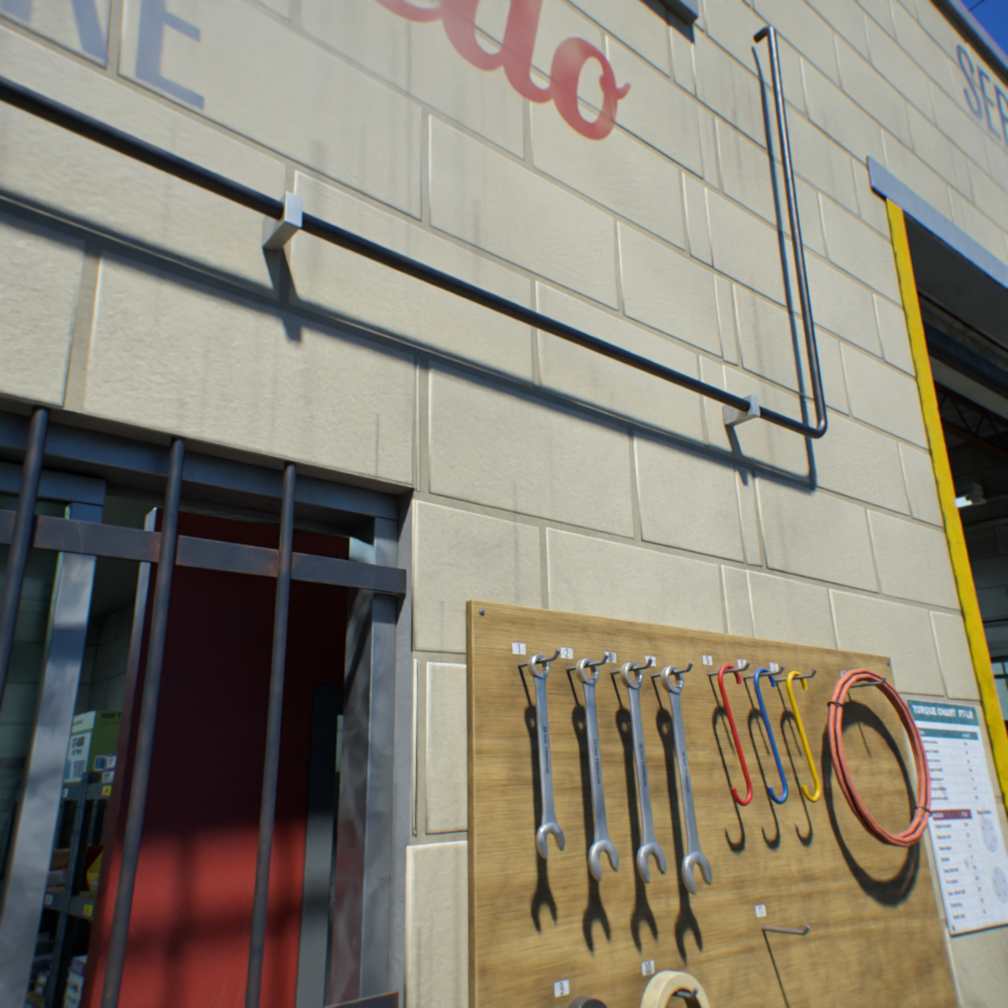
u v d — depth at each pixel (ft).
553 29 4.998
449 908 3.114
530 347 4.182
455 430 3.722
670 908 3.750
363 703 3.294
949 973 5.027
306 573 3.145
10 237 2.734
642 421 4.622
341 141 3.720
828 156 7.155
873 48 8.428
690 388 4.693
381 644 3.354
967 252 8.715
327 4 3.881
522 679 3.536
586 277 4.621
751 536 5.018
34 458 2.617
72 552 2.660
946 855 5.447
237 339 3.148
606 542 4.180
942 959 5.021
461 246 4.052
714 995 3.788
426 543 3.463
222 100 3.376
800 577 5.258
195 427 2.955
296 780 3.705
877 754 5.173
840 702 4.766
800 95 7.078
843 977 4.399
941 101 9.413
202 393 3.004
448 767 3.260
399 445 3.505
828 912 4.462
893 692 5.185
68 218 2.863
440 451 3.635
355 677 3.377
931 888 5.153
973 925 5.421
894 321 7.194
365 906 3.049
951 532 6.788
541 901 3.318
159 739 3.404
